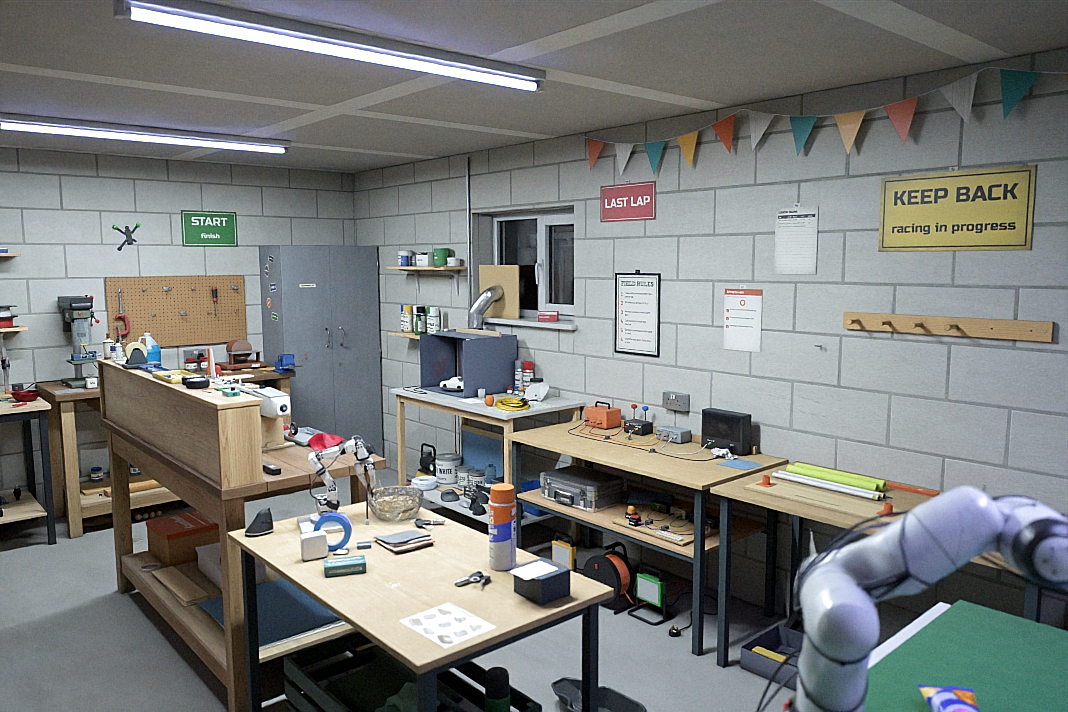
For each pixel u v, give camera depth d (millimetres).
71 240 5264
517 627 2012
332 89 3348
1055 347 2831
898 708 1656
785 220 3593
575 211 4615
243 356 5845
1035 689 1726
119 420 3809
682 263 4059
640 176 4223
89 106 3689
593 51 2756
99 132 4116
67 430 4800
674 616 3766
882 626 3401
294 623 3232
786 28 2492
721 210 3853
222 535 2820
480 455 5268
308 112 3863
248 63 2901
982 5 2274
